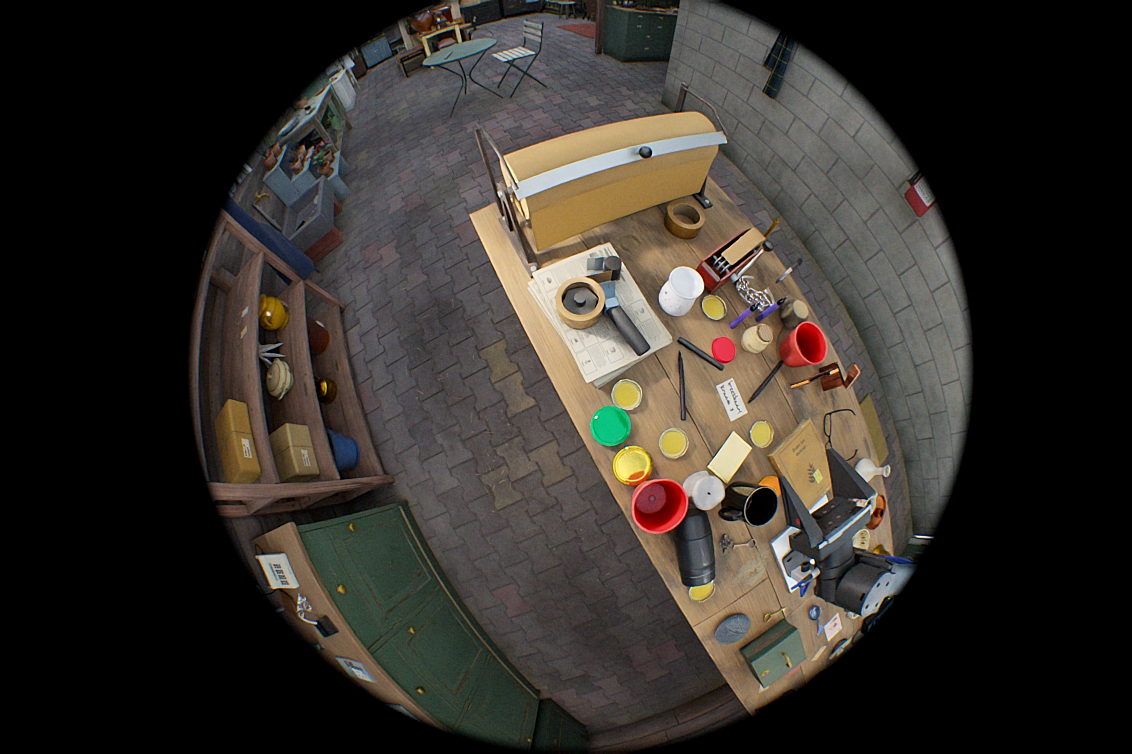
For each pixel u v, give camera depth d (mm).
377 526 1091
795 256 1831
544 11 3621
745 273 754
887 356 1476
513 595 1347
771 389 680
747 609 546
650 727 925
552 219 627
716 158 2059
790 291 745
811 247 1805
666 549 597
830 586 229
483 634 1240
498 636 1276
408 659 659
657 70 2497
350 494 1360
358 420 1462
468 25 2342
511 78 2414
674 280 660
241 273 872
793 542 288
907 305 1161
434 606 1071
